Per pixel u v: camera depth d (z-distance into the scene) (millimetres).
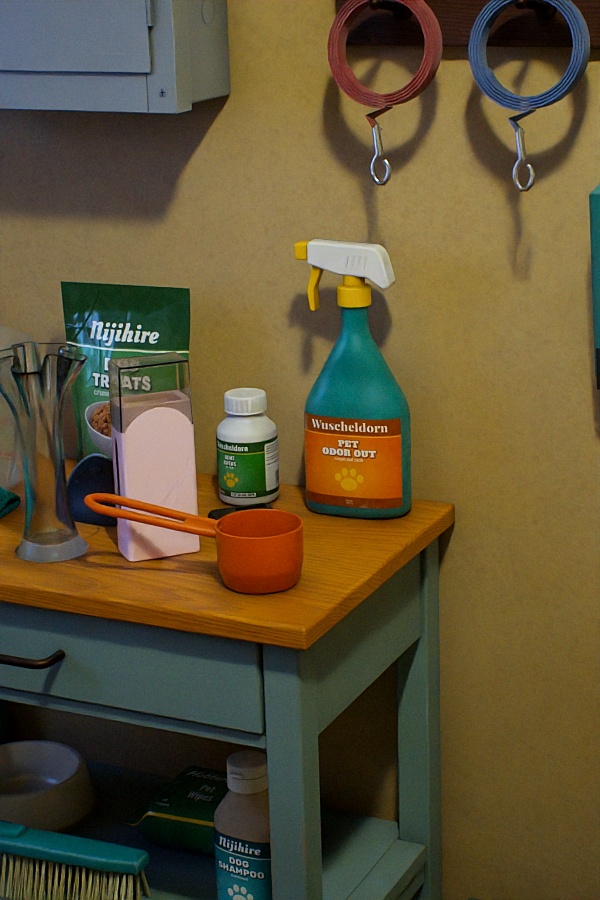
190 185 1882
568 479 1790
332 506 1811
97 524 1813
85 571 1689
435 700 1894
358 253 1742
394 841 1933
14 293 2016
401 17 1711
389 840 1934
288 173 1830
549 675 1859
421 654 1862
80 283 1901
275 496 1865
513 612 1857
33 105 1794
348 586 1632
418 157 1765
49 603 1653
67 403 2027
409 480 1804
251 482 1842
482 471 1828
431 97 1742
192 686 1627
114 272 1952
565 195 1711
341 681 1677
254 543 1596
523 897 1947
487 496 1834
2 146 1970
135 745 2120
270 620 1560
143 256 1931
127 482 1685
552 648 1849
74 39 1748
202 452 1967
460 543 1862
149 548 1709
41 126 1941
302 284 1858
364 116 1777
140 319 1883
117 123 1900
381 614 1750
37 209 1973
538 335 1762
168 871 1887
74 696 1689
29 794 1948
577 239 1718
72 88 1770
